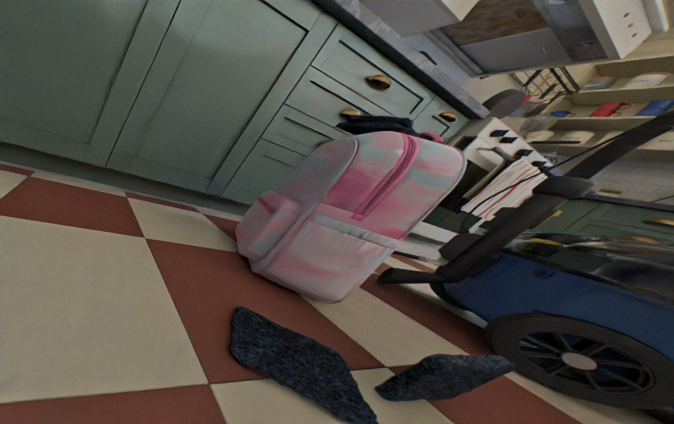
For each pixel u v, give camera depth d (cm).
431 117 91.8
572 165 185.3
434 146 36.5
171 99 66.4
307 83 72.5
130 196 78.7
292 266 40.5
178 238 54.5
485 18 115.6
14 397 15.9
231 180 83.8
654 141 149.3
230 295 37.2
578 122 178.1
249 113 73.8
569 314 39.1
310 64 69.9
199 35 60.3
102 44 56.6
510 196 106.4
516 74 165.7
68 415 15.9
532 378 40.0
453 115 89.6
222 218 89.2
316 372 25.4
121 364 20.5
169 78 62.9
